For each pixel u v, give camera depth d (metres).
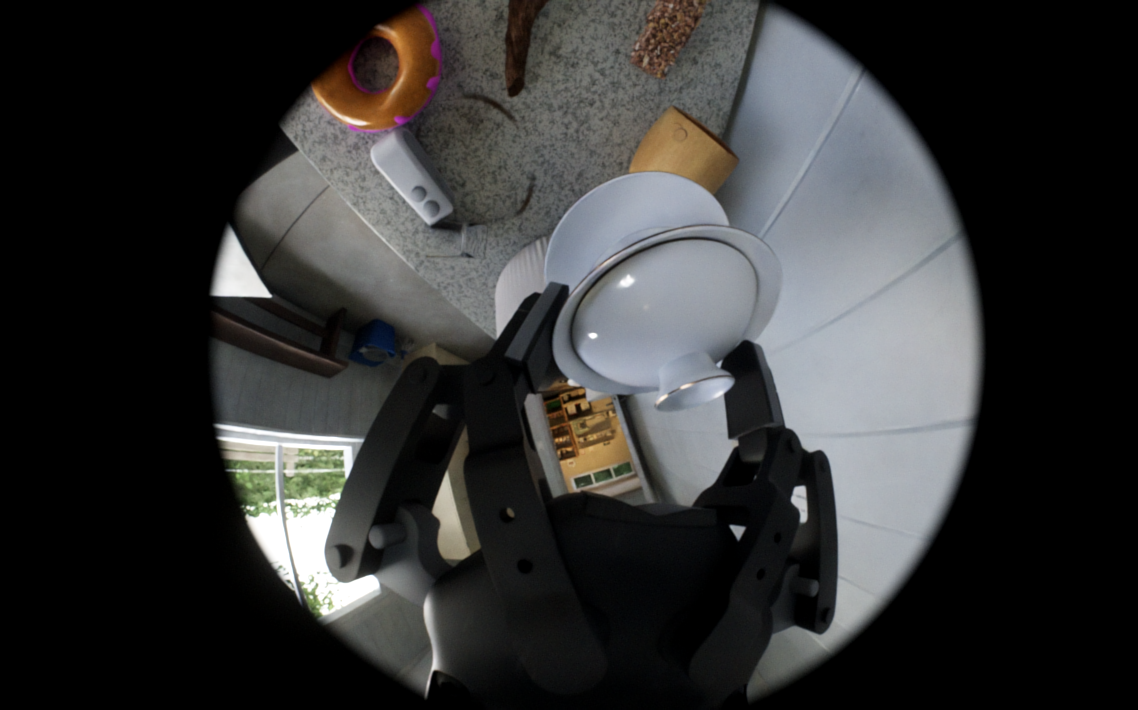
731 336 0.065
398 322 1.250
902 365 0.073
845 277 0.117
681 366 0.063
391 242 0.165
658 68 0.083
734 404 0.069
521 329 0.055
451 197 0.151
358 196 0.102
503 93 0.091
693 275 0.051
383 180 0.106
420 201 0.122
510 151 0.143
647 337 0.061
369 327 1.053
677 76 0.097
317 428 0.622
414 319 1.310
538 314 0.059
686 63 0.083
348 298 0.828
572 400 5.836
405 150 0.083
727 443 0.431
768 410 0.051
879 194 0.055
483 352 2.204
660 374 0.071
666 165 0.135
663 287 0.053
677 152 0.122
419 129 0.087
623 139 0.160
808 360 0.189
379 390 1.269
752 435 0.056
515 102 0.102
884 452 0.086
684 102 0.123
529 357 0.051
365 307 0.965
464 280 0.272
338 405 0.835
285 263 0.381
